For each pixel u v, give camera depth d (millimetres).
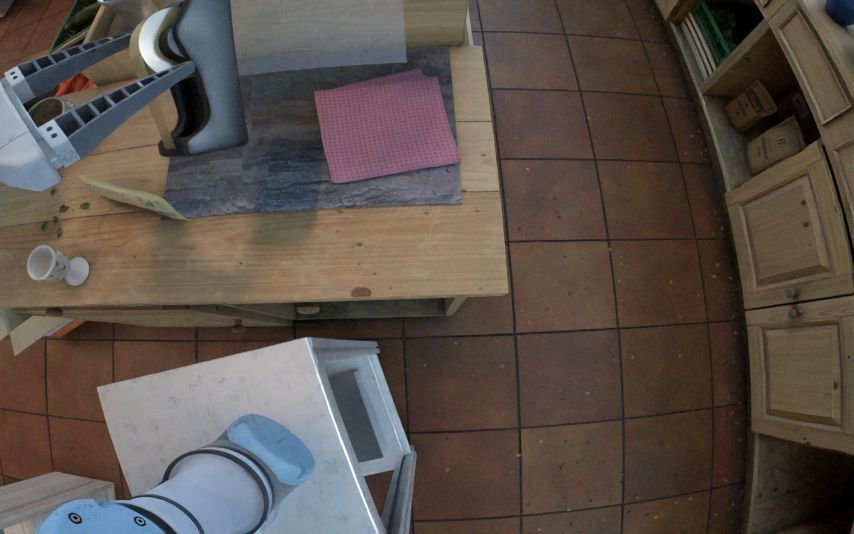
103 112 235
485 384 1347
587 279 1404
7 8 1701
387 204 530
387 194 533
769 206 1141
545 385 1344
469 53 575
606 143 1494
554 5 1622
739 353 1353
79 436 1310
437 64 568
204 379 552
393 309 1281
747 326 1279
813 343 976
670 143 1496
